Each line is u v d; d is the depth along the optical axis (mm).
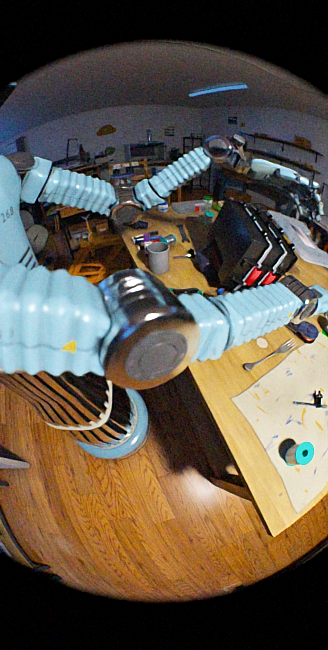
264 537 546
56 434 1100
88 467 974
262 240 459
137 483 921
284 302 251
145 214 1132
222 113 2425
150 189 425
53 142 2545
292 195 371
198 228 979
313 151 1341
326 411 369
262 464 323
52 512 714
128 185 450
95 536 640
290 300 256
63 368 143
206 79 933
